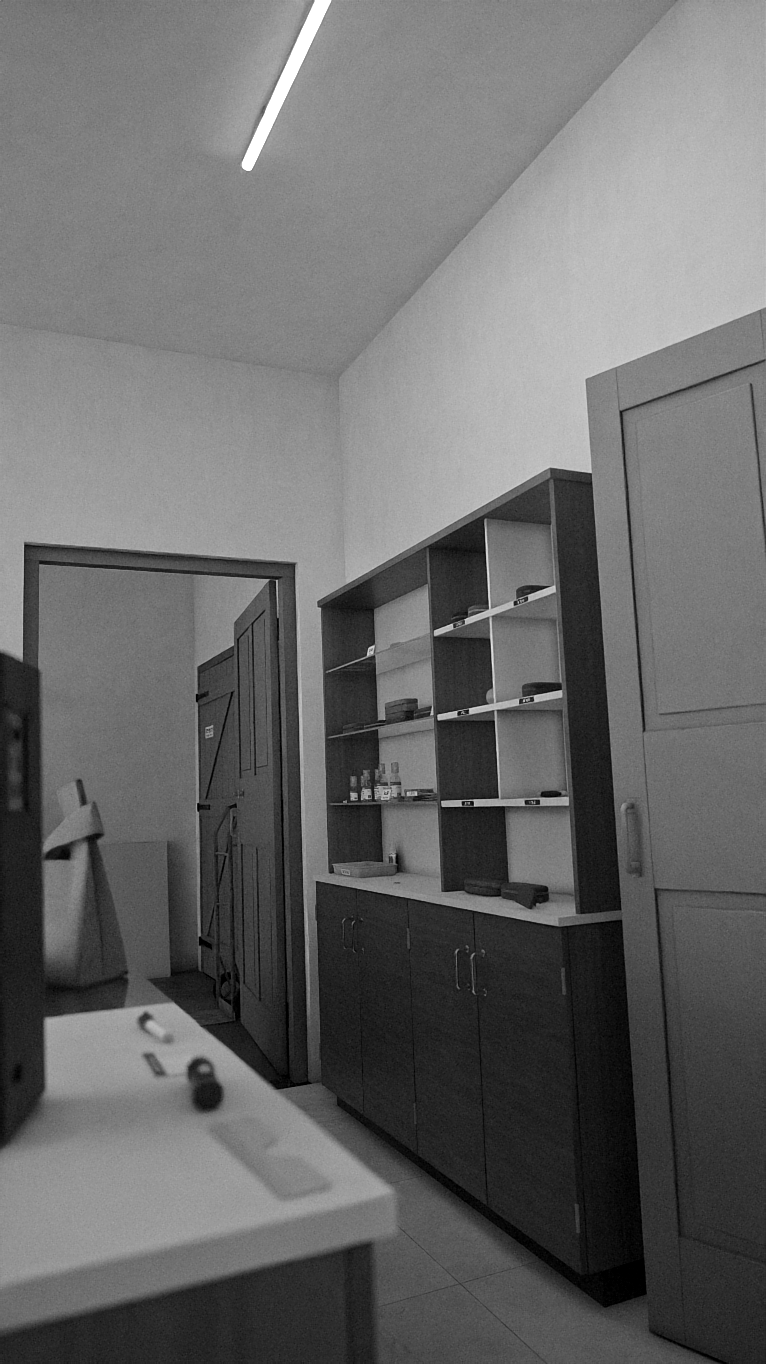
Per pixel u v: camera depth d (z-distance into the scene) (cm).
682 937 195.5
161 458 384.2
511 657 257.2
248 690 464.3
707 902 192.7
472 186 292.4
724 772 190.9
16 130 260.6
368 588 342.4
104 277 335.4
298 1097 359.6
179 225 306.7
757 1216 180.8
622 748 208.0
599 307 251.0
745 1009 185.0
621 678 209.3
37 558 362.4
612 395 215.6
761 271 200.1
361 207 300.9
